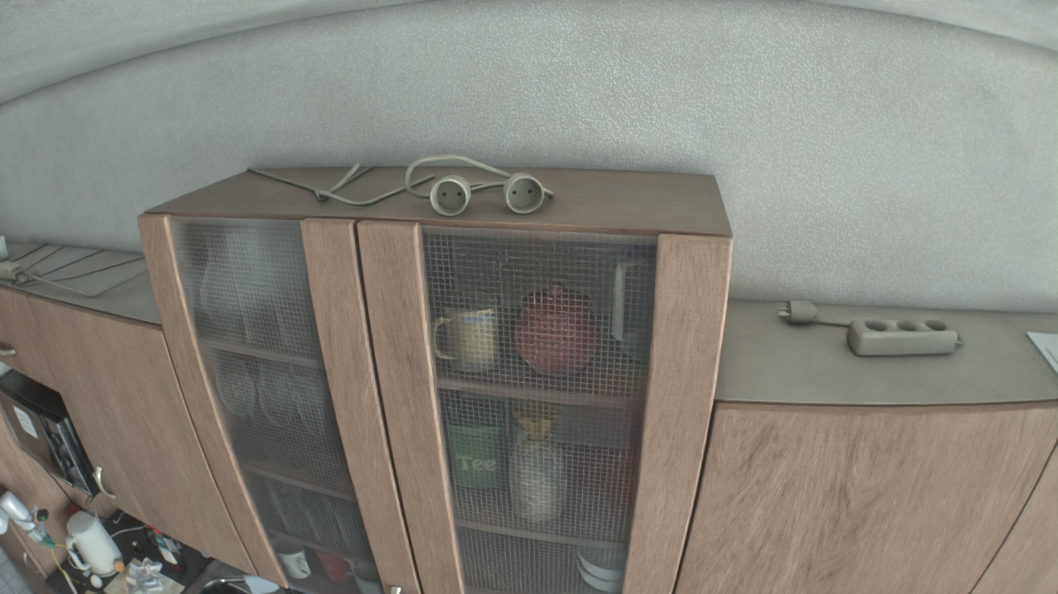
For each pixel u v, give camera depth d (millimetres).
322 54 1003
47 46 529
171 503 1124
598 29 868
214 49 1060
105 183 1288
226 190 936
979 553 624
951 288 832
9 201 1497
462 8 911
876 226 844
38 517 1275
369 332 766
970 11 501
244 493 995
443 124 990
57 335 1045
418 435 798
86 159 1285
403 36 953
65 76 1092
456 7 912
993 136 723
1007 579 623
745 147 869
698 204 724
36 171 1384
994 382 610
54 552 1466
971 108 723
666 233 629
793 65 802
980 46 681
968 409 572
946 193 785
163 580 1550
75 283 1120
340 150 1060
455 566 891
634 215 684
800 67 799
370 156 1048
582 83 905
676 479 712
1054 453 537
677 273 619
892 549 664
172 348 901
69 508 1563
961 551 633
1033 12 376
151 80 1132
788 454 657
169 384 942
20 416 1251
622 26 856
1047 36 496
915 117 764
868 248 860
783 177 867
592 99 910
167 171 1204
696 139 887
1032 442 546
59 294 1055
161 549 1576
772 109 836
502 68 930
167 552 1574
